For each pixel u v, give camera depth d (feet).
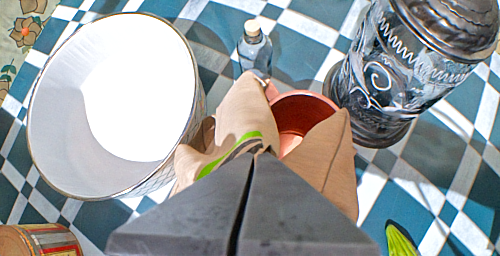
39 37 1.523
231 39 1.027
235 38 1.019
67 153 1.299
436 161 0.687
